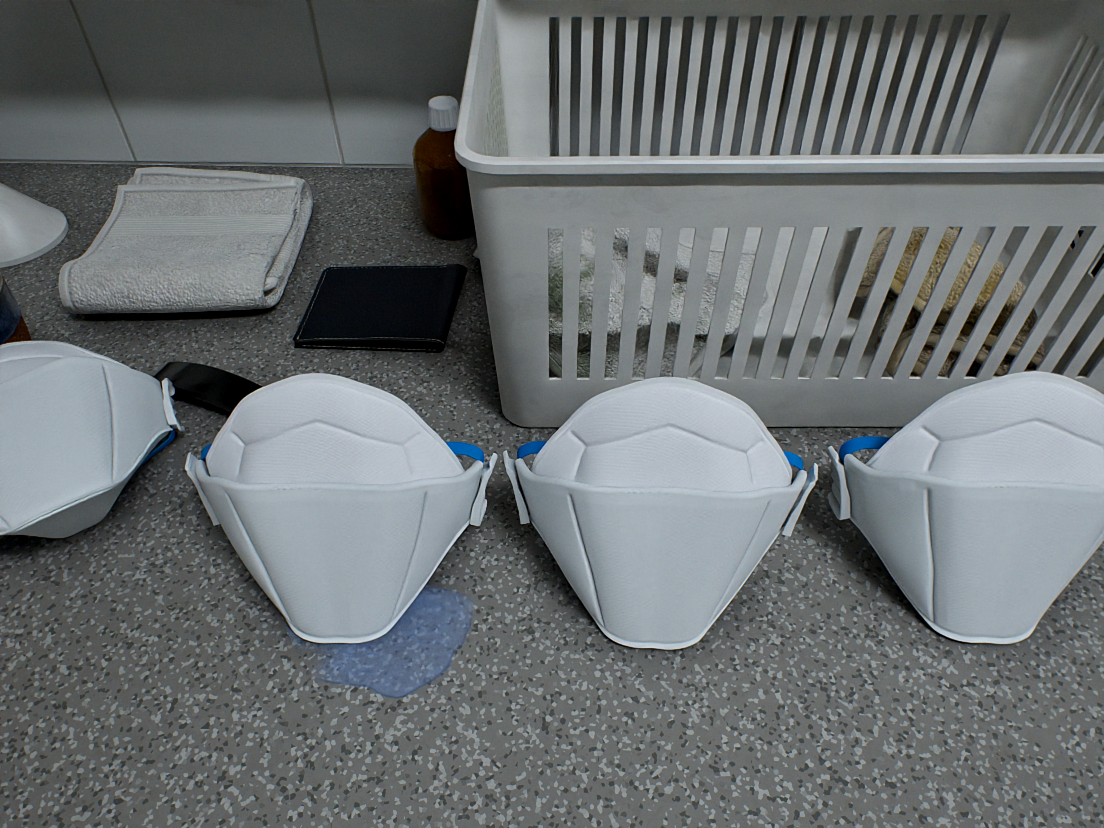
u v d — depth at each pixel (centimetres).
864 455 51.9
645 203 40.4
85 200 73.9
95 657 42.5
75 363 47.1
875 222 41.2
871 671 41.7
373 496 38.7
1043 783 37.8
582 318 59.0
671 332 56.5
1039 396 38.4
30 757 38.9
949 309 54.8
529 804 37.3
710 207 40.5
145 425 48.2
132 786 38.0
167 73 71.9
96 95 73.6
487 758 38.8
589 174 38.7
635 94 71.6
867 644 42.7
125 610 44.5
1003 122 66.5
